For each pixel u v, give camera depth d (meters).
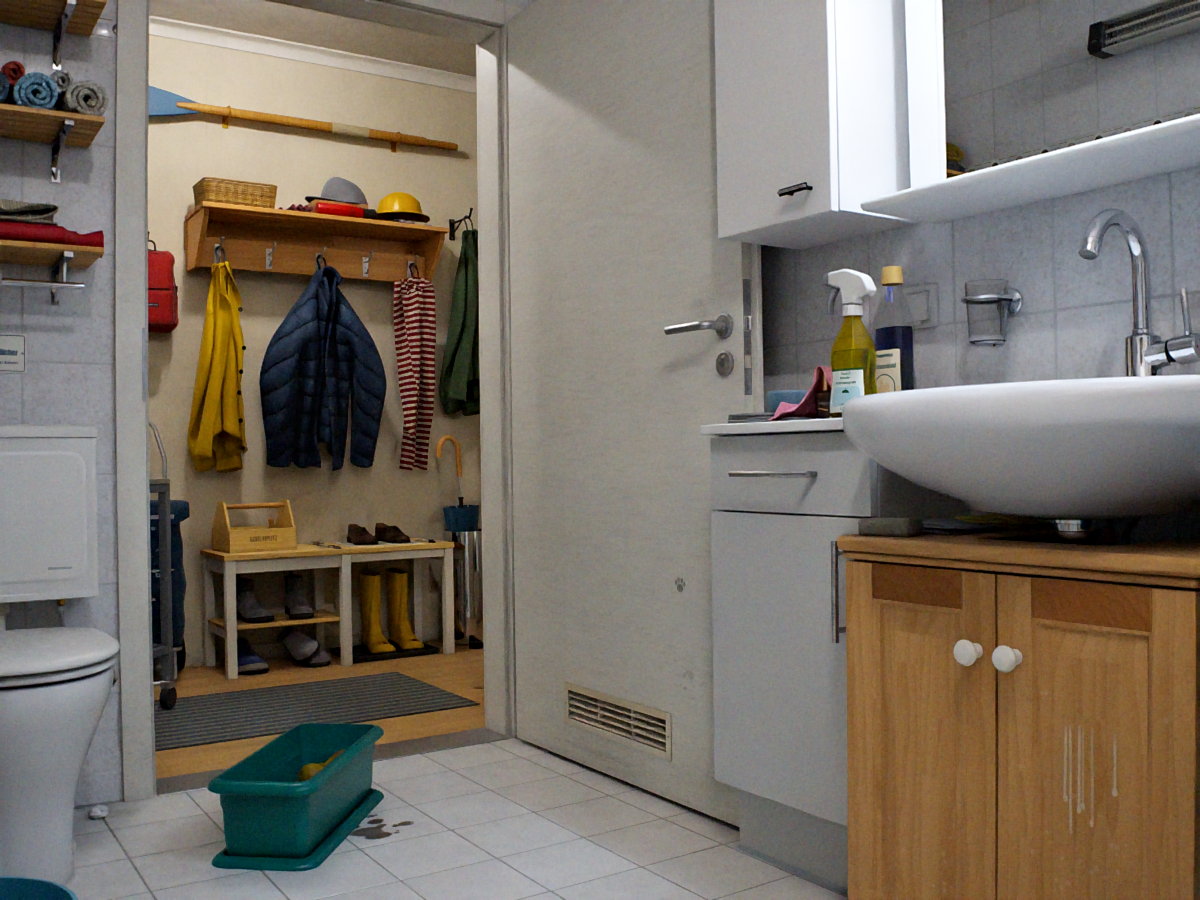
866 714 1.582
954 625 1.461
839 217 1.963
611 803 2.463
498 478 3.091
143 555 2.515
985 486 1.366
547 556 2.875
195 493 4.216
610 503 2.631
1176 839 1.196
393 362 4.685
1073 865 1.305
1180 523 1.612
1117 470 1.233
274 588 4.385
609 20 2.616
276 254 4.285
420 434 4.643
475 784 2.622
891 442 1.405
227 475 4.286
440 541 4.496
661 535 2.464
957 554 1.434
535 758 2.847
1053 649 1.333
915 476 1.467
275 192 4.166
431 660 4.278
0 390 2.365
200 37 4.225
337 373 4.402
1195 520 1.593
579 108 2.729
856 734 1.599
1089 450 1.216
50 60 2.424
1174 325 1.617
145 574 2.517
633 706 2.554
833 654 1.854
